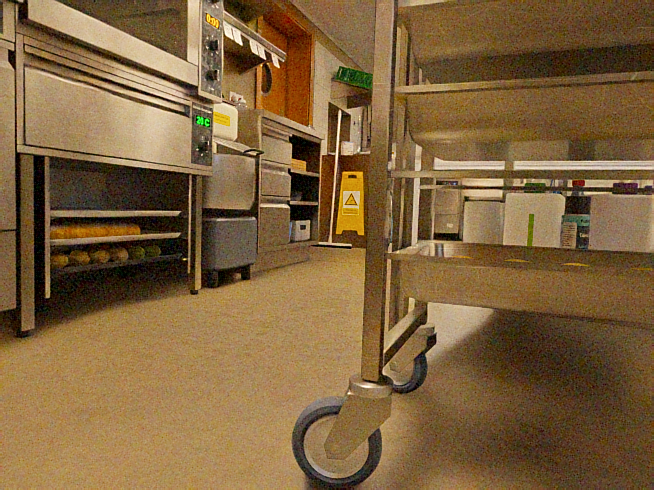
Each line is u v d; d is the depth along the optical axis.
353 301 1.993
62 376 1.043
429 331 0.961
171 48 1.846
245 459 0.728
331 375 1.105
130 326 1.477
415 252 0.797
